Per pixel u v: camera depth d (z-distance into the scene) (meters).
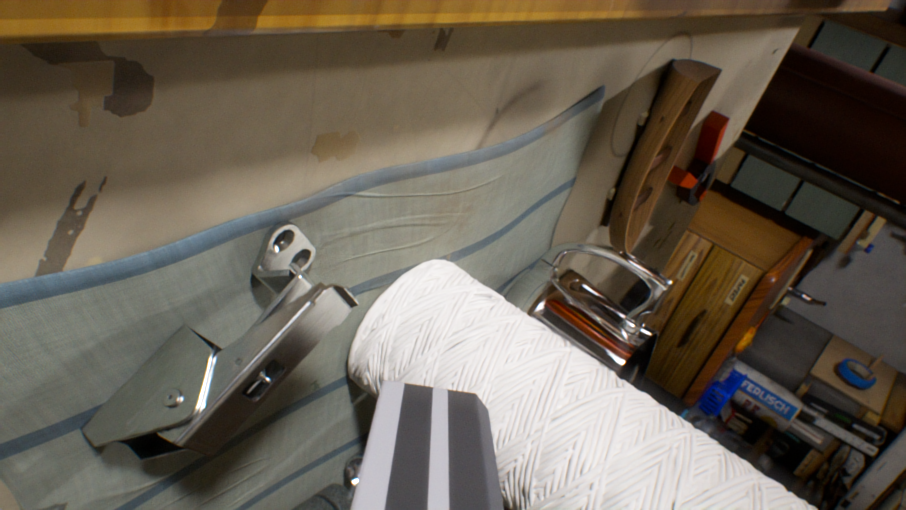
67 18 0.107
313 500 0.315
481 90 0.246
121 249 0.165
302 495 0.320
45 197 0.143
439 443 0.084
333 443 0.314
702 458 0.229
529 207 0.334
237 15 0.129
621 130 0.373
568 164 0.339
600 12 0.236
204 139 0.166
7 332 0.152
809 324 2.477
